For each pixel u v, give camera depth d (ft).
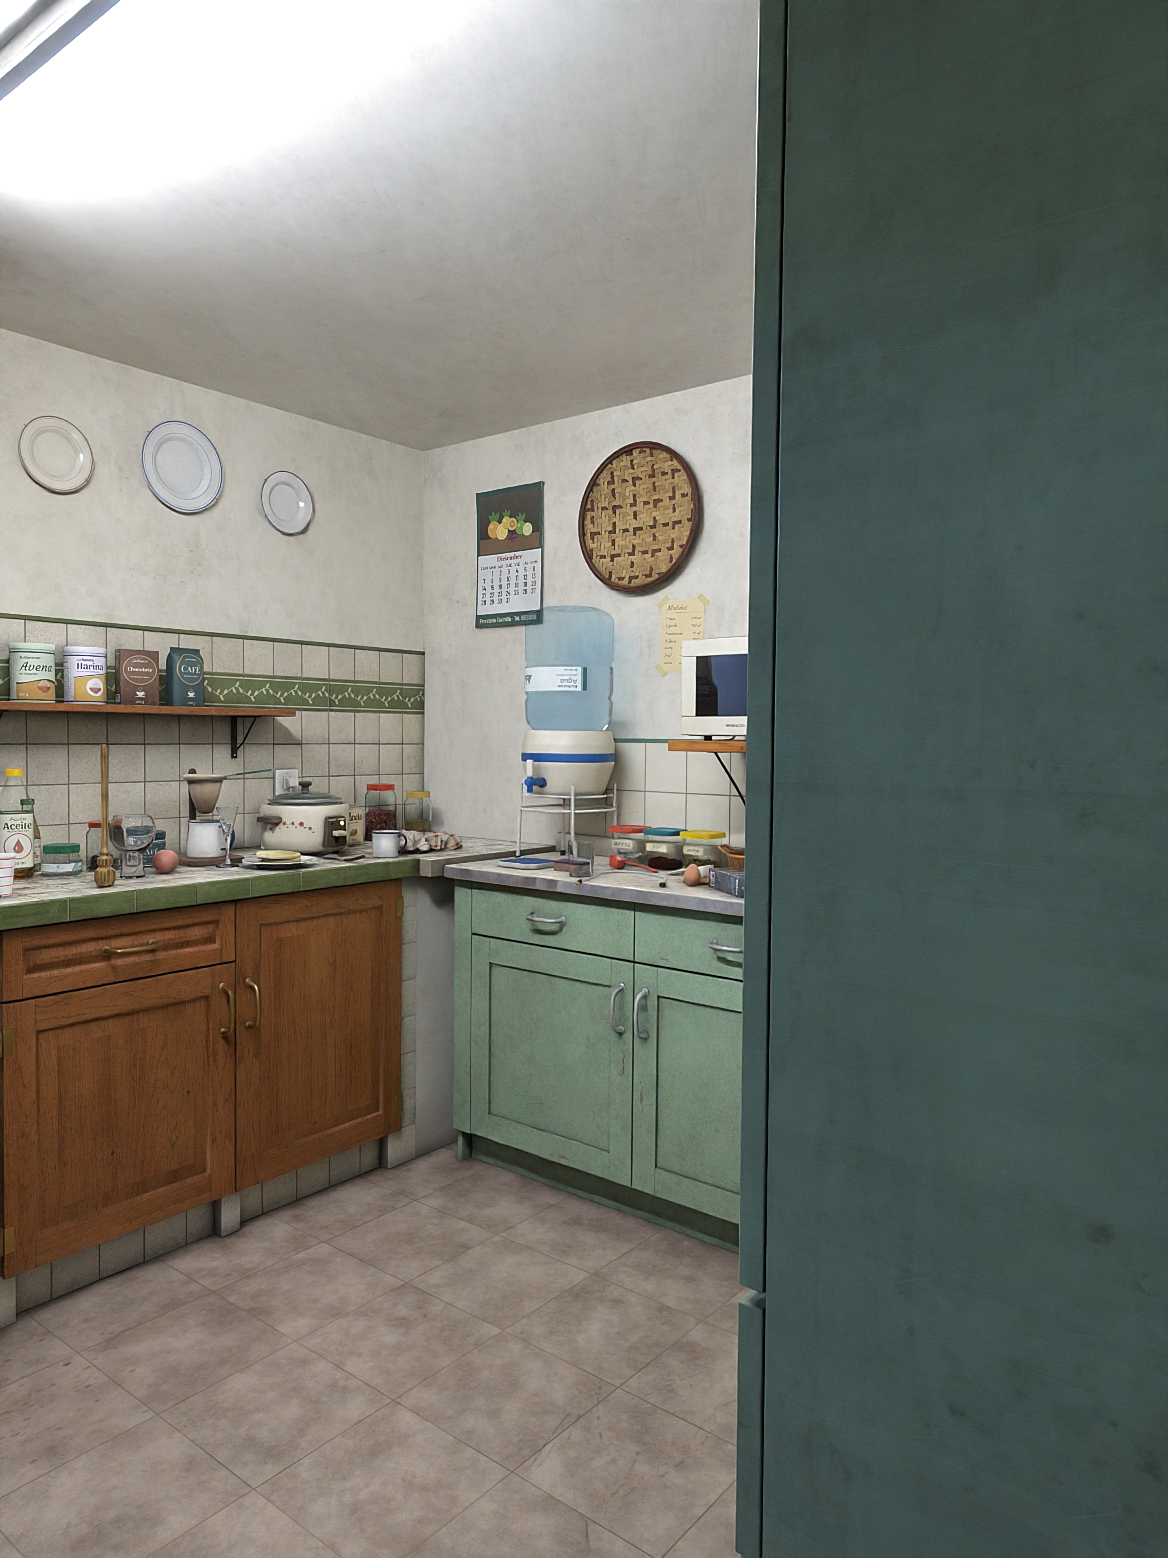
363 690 11.943
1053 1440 1.796
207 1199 8.502
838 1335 2.038
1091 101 1.710
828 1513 2.062
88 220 6.999
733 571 9.966
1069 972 1.760
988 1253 1.855
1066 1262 1.775
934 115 1.868
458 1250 8.515
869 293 1.949
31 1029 7.390
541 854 11.076
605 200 6.653
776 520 2.091
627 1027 8.901
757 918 2.134
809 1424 2.082
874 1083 1.979
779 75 2.060
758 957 2.134
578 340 8.999
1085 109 1.716
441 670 12.477
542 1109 9.559
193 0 4.897
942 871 1.889
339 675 11.675
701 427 10.150
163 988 8.146
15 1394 6.657
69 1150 7.629
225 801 10.626
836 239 1.987
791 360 2.050
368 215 6.877
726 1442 6.248
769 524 2.095
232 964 8.606
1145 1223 1.699
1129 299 1.681
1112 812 1.713
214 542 10.479
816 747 2.036
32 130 5.969
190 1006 8.350
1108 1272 1.735
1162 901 1.671
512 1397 6.647
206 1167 8.513
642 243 7.225
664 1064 8.704
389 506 12.195
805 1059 2.067
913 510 1.906
